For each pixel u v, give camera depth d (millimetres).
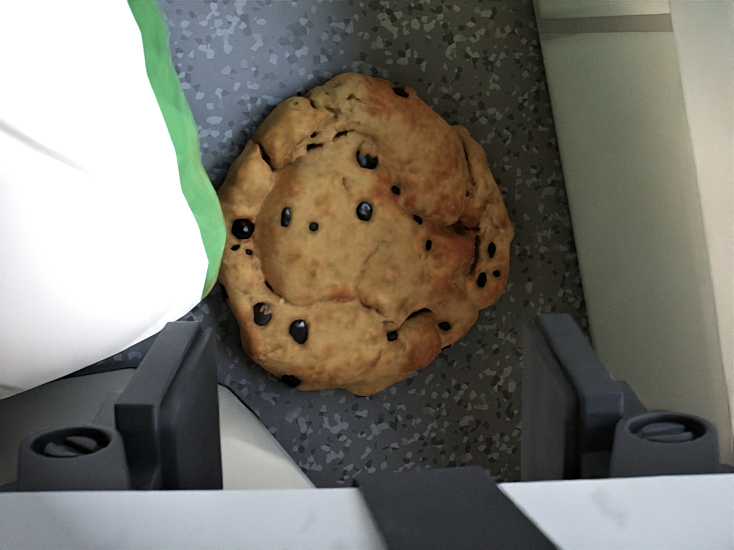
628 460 116
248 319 311
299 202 309
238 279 310
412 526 80
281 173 314
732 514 86
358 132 320
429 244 329
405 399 355
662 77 306
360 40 340
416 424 357
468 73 357
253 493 93
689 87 248
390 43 344
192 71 317
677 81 301
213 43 319
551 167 373
